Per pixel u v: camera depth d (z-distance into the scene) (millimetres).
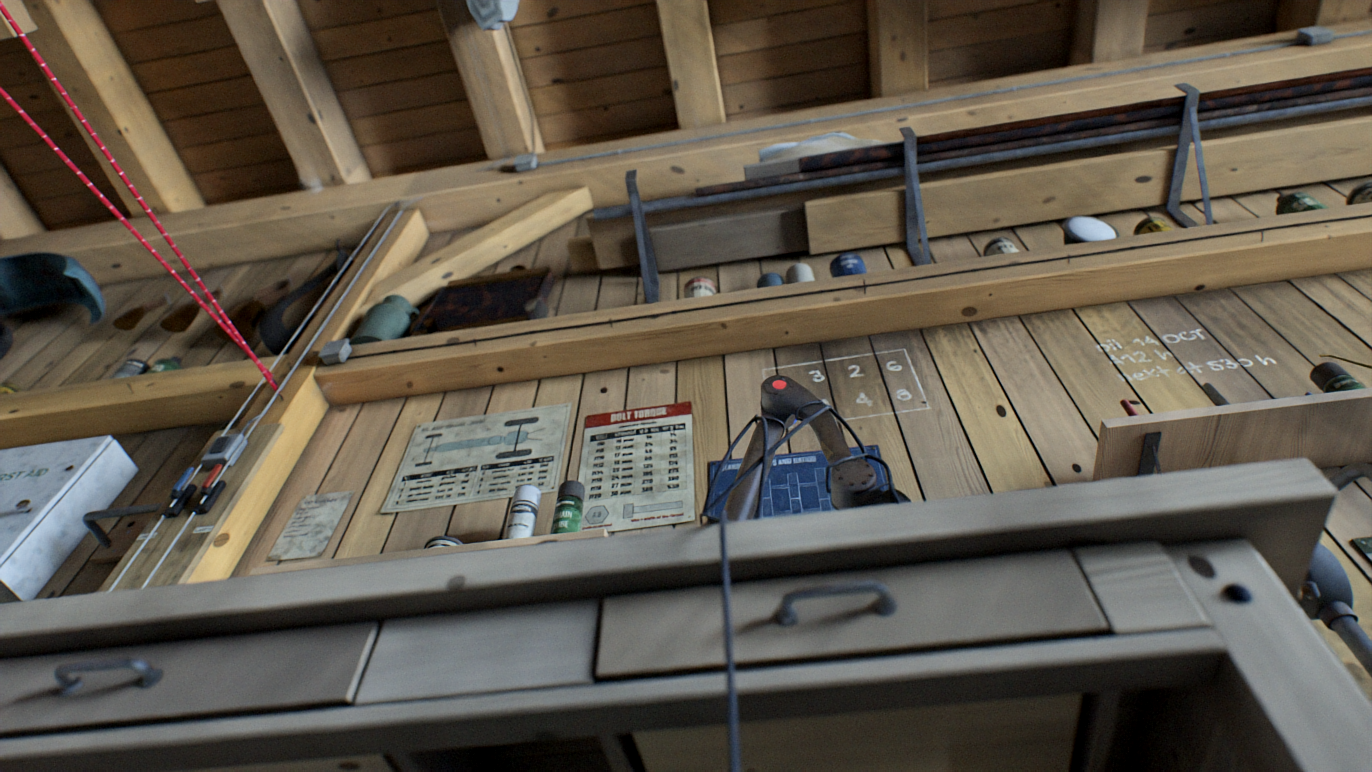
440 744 794
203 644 887
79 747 809
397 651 840
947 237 2653
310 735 786
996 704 801
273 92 3326
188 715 817
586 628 825
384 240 3095
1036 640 738
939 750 850
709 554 831
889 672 730
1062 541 805
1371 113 2455
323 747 798
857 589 763
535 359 2325
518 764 1056
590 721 769
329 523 2000
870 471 1167
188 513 1891
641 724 771
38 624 910
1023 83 3178
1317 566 1187
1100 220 2350
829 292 2262
